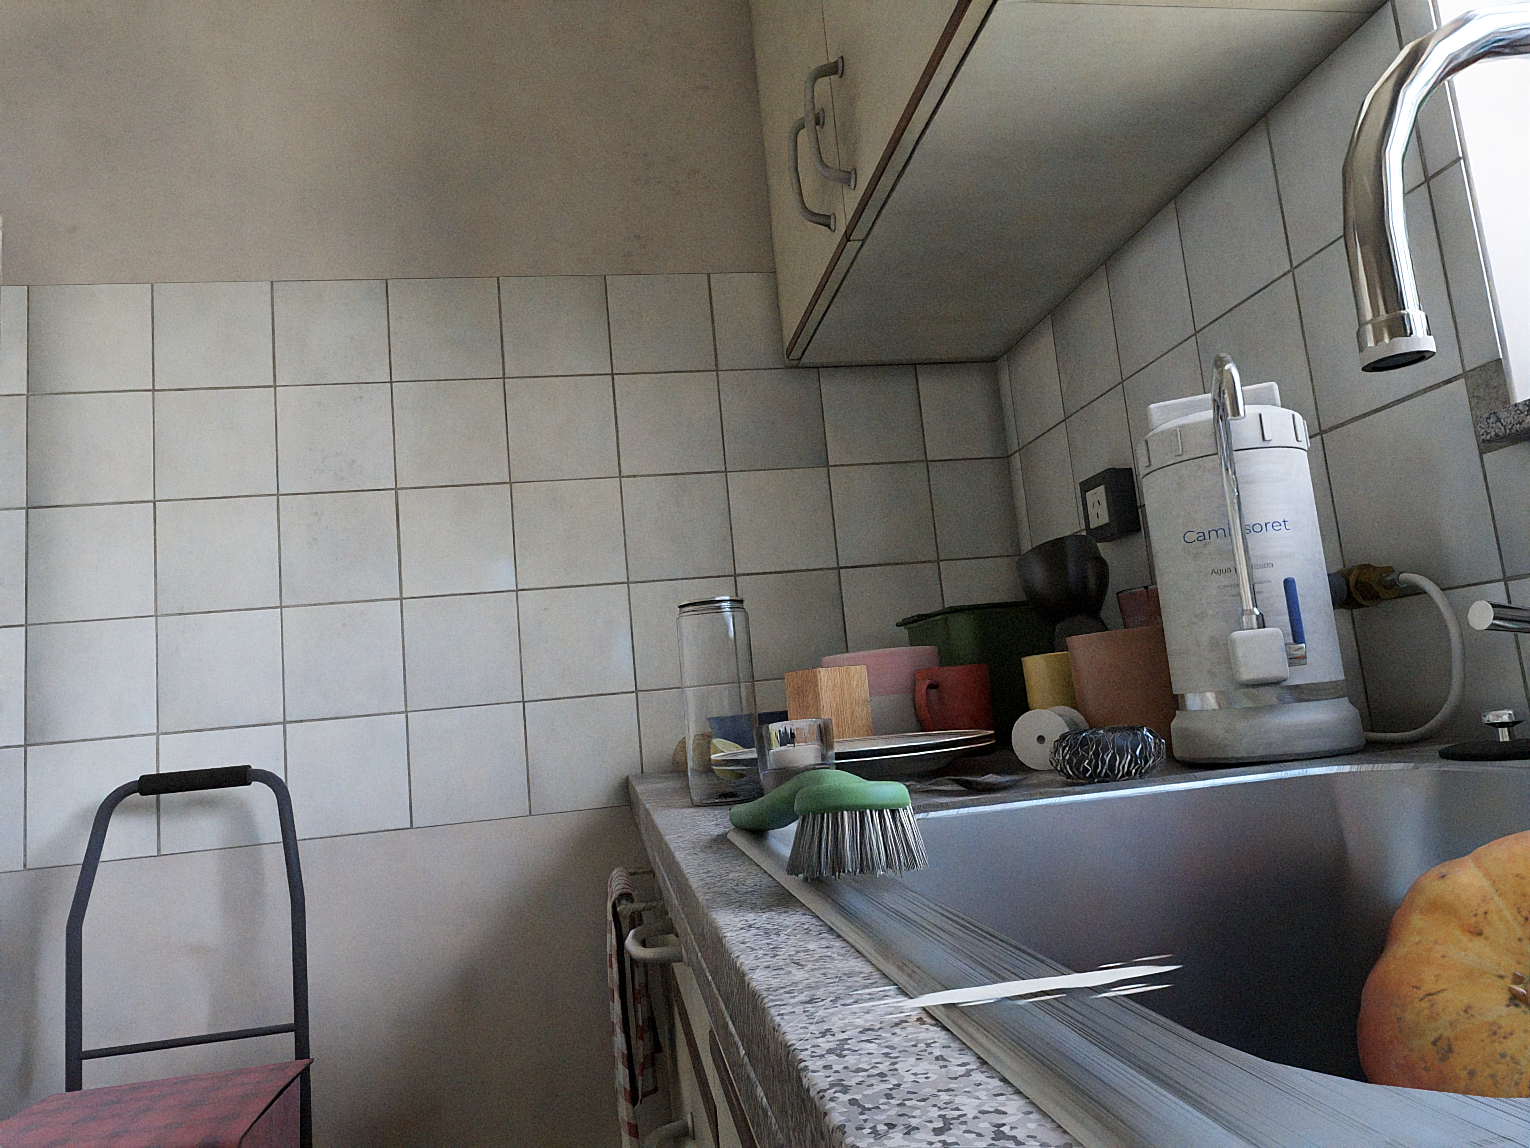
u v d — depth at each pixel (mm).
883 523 1473
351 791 1302
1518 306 712
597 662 1377
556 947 1316
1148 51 812
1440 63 423
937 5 799
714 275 1488
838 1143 161
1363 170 414
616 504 1414
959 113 874
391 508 1364
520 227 1454
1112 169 995
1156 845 586
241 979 1251
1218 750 687
